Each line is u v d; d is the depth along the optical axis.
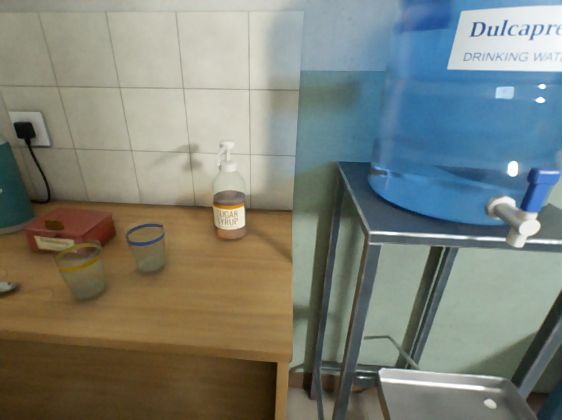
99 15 0.624
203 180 0.765
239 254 0.602
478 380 0.507
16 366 0.827
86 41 0.647
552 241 0.391
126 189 0.796
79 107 0.711
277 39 0.614
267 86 0.655
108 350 0.875
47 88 0.699
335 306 0.915
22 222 0.674
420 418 0.469
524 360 0.508
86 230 0.572
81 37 0.645
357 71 0.634
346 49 0.617
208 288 0.511
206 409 0.728
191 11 0.606
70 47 0.656
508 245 0.398
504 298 0.848
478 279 0.829
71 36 0.646
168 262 0.576
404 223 0.429
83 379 0.794
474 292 0.849
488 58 0.334
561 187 0.700
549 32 0.308
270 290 0.508
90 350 0.874
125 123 0.718
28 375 0.803
